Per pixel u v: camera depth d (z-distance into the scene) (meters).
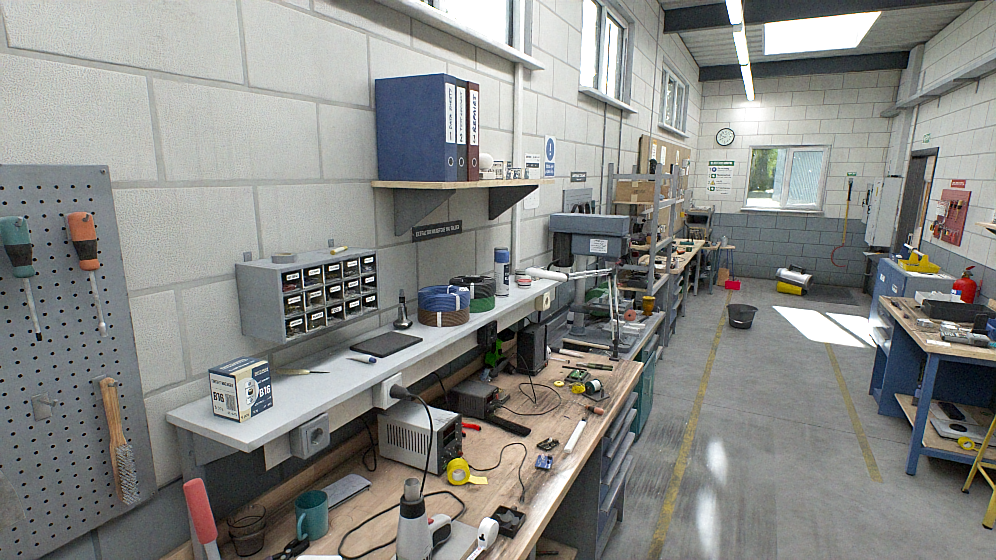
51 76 0.900
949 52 5.584
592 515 2.189
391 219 1.773
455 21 1.865
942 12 5.383
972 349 2.919
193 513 0.782
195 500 0.780
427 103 1.532
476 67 2.166
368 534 1.332
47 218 0.904
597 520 2.184
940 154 5.471
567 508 2.242
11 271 0.868
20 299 0.883
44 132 0.900
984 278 4.078
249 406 1.109
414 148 1.584
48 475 0.947
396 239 1.809
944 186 5.234
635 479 3.104
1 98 0.845
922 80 6.410
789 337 5.824
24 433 0.908
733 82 8.680
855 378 4.674
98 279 0.985
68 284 0.943
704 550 2.526
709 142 9.022
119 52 0.988
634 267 4.195
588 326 3.409
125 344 1.041
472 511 1.427
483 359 2.472
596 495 2.161
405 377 1.534
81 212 0.914
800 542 2.588
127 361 1.047
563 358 2.600
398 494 1.498
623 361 2.567
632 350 2.960
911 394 3.856
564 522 2.263
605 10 3.805
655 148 5.556
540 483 1.558
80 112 0.944
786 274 7.903
